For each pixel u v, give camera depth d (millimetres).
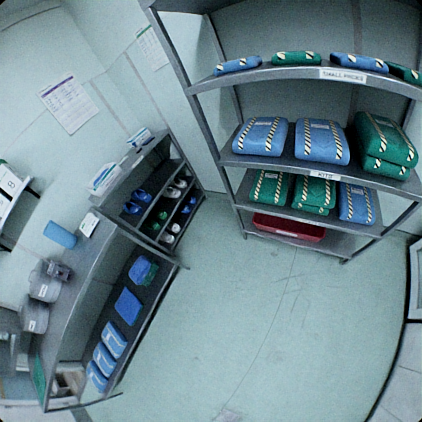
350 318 617
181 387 683
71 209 800
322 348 589
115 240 1171
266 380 589
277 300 921
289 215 706
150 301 986
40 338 378
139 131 1042
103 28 352
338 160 375
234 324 922
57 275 506
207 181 1490
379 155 264
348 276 787
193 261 1345
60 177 689
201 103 764
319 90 421
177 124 989
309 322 740
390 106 254
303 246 899
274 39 323
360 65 137
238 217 982
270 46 357
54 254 703
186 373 759
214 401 563
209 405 545
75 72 501
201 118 455
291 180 819
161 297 1229
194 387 670
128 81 741
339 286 783
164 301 1197
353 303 664
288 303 879
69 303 473
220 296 1084
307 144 408
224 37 384
